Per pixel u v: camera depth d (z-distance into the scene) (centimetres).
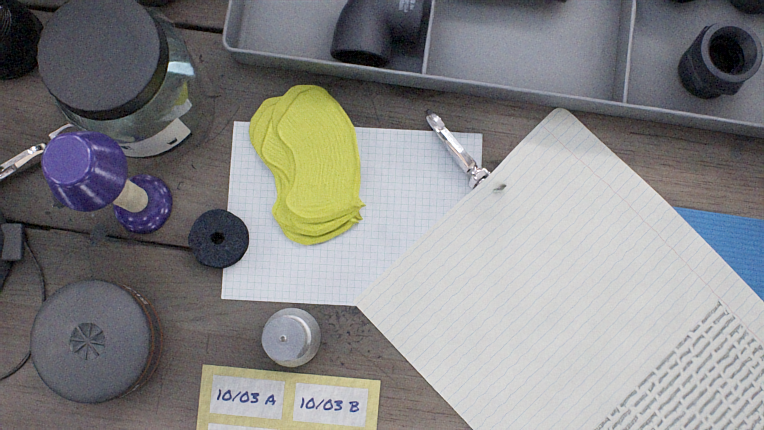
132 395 62.3
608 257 63.7
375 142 64.9
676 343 63.0
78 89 51.6
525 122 65.4
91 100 51.6
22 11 62.2
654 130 65.5
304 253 63.7
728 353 62.9
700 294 63.5
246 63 64.9
